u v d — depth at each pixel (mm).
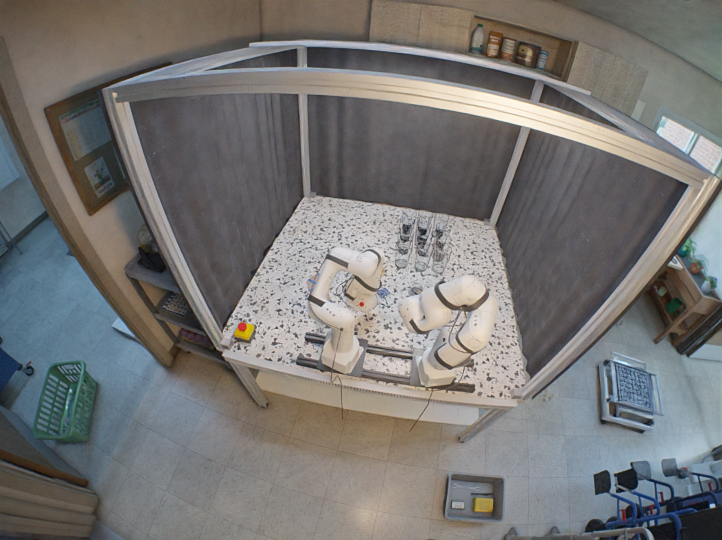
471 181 1848
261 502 1298
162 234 728
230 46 1683
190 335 1770
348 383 1123
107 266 1209
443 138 1680
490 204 1942
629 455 1520
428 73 1440
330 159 1886
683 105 1571
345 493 1400
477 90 405
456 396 1112
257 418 1663
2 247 2074
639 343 2281
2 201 2132
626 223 722
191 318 1579
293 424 1669
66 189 889
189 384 1744
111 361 1729
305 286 1465
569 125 414
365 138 1758
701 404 1747
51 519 672
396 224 1909
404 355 1202
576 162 1029
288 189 1753
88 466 1158
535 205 1391
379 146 1787
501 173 1776
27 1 416
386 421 1745
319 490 1397
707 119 1545
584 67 1476
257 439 1565
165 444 1419
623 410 1673
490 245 1843
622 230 739
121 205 1235
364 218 1927
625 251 710
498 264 1716
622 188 748
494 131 1603
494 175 1792
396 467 1535
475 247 1813
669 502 926
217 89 444
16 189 2311
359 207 2017
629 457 1509
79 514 850
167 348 1776
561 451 1598
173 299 1638
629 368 1924
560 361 881
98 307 2046
